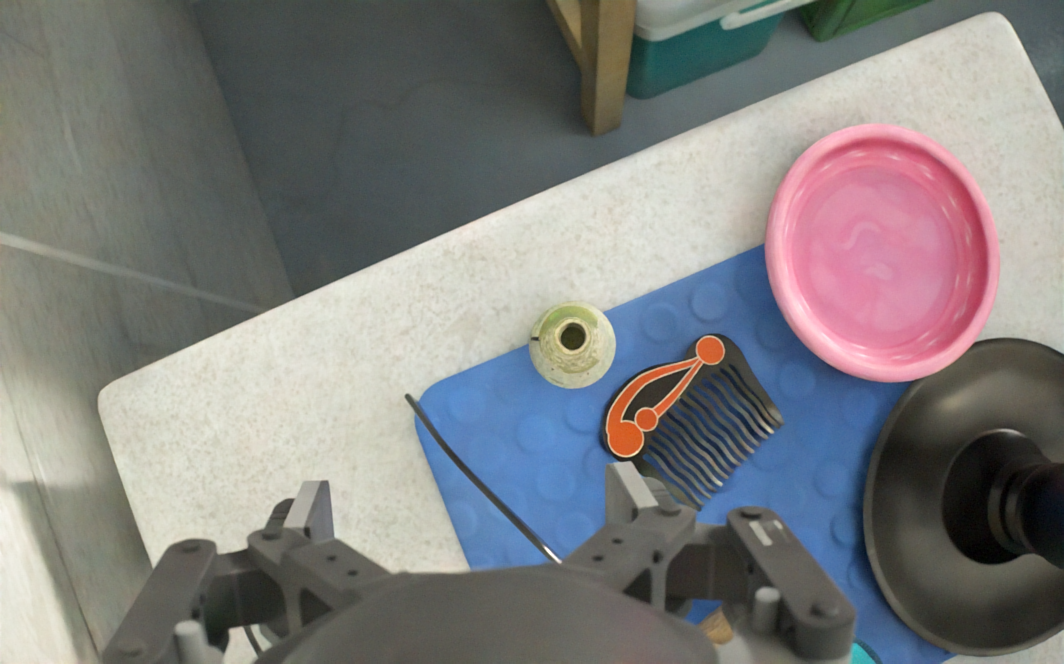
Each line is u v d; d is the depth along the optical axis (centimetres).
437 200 133.3
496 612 10.8
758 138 43.3
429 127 134.5
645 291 43.8
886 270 40.6
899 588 39.2
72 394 62.8
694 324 43.0
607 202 44.5
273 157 138.6
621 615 11.4
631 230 44.2
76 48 87.7
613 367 43.5
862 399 41.1
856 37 123.6
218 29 142.4
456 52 134.7
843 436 41.2
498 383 44.5
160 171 99.6
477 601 11.2
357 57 137.5
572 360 39.7
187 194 105.8
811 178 41.0
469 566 44.0
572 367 39.8
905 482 40.1
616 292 44.1
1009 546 35.5
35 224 66.7
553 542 43.4
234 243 116.8
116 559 59.4
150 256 87.4
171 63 119.9
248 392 47.1
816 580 15.7
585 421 43.6
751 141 43.4
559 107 131.2
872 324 40.5
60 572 52.4
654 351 43.2
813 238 41.4
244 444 46.9
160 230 92.8
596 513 43.1
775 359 42.1
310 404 46.4
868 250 40.8
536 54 132.4
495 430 44.3
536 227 45.1
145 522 47.7
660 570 18.0
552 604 11.1
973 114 41.2
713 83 127.2
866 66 42.7
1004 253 40.4
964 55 41.5
